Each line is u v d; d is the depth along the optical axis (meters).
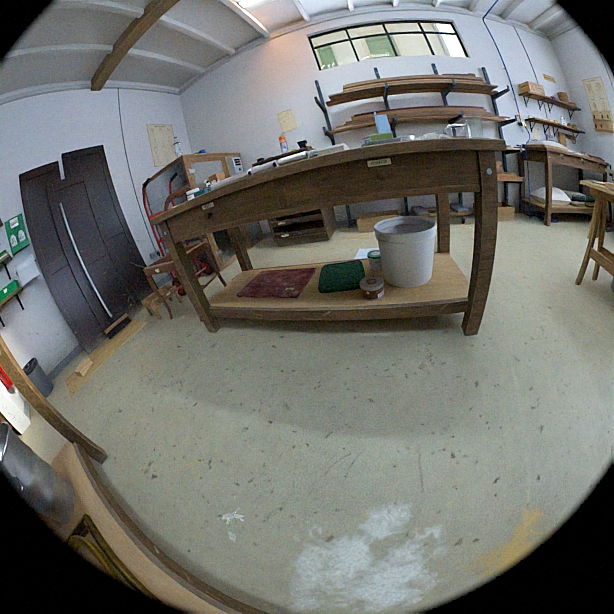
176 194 1.412
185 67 1.730
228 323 1.245
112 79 1.161
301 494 0.347
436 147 0.439
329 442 0.495
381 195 0.590
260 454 0.486
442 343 0.709
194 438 0.544
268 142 2.432
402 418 0.500
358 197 0.615
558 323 0.449
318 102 1.710
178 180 1.824
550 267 0.750
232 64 1.958
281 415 0.622
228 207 0.767
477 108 1.313
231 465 0.448
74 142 1.034
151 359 1.016
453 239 1.533
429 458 0.347
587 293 0.410
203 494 0.336
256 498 0.340
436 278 0.864
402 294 0.838
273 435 0.550
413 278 0.835
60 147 0.884
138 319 1.572
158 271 1.200
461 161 0.458
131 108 1.621
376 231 0.866
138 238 2.014
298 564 0.130
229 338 1.102
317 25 1.453
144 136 1.933
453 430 0.391
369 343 0.847
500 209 1.560
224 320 1.286
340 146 0.555
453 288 0.760
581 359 0.243
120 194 1.745
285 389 0.729
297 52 1.729
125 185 1.795
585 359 0.225
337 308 0.877
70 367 0.944
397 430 0.469
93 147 1.267
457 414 0.430
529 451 0.176
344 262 1.220
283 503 0.323
